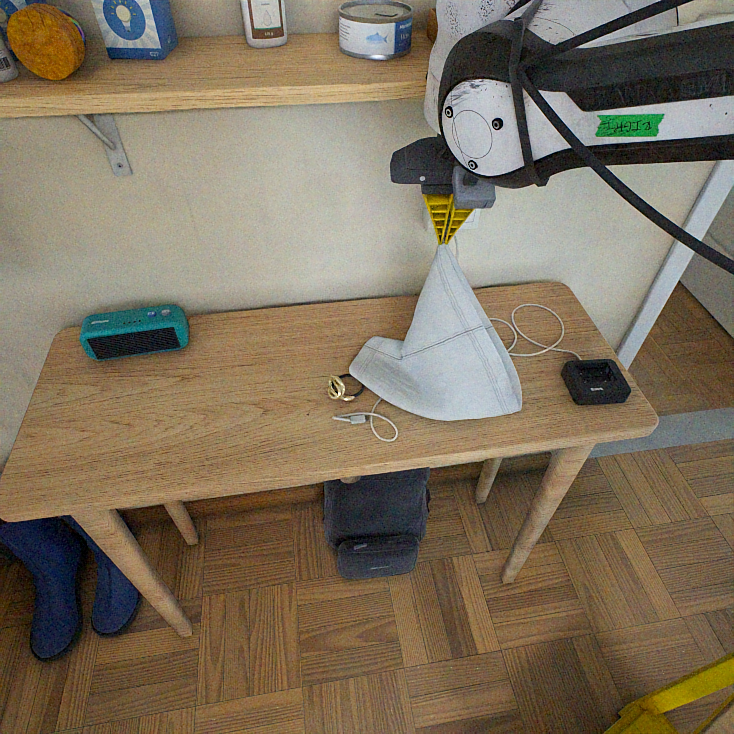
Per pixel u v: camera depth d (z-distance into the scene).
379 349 0.851
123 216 0.782
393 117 0.739
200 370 0.824
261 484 0.696
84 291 0.867
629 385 0.815
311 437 0.738
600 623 1.271
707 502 1.503
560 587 1.329
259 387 0.801
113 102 0.499
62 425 0.746
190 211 0.794
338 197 0.817
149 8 0.529
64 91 0.496
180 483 0.684
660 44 0.240
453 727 1.120
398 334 0.889
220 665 1.196
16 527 1.079
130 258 0.836
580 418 0.768
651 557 1.387
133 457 0.711
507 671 1.197
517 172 0.327
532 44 0.284
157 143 0.713
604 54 0.257
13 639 1.228
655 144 0.266
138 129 0.695
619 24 0.241
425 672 1.192
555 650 1.228
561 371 0.824
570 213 0.912
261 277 0.905
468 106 0.312
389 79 0.532
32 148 0.691
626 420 0.767
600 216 0.927
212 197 0.783
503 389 0.705
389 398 0.772
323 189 0.803
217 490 0.690
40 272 0.828
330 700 1.151
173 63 0.557
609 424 0.761
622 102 0.260
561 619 1.276
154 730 1.109
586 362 0.812
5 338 0.912
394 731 1.114
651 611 1.292
